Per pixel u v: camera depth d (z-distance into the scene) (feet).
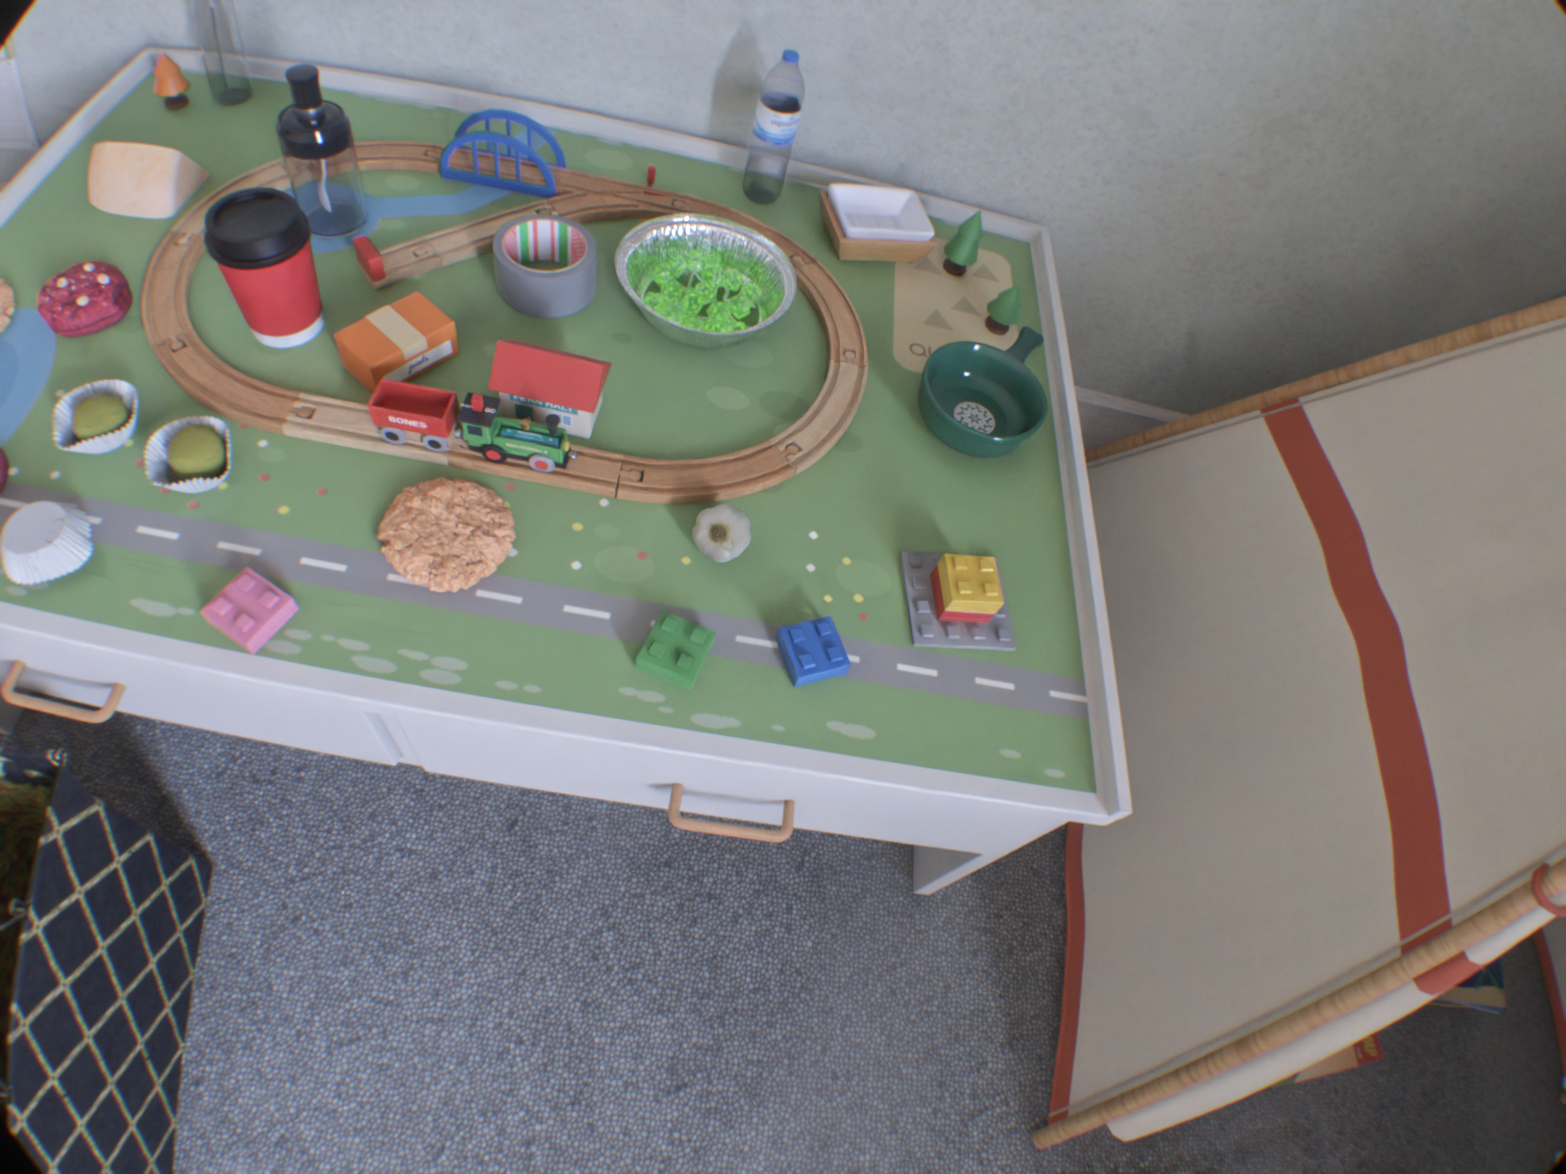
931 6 2.811
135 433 2.104
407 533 2.083
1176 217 3.429
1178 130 3.099
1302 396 3.177
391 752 2.348
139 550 1.942
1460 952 2.073
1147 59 2.880
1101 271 3.707
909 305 3.067
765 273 2.867
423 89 3.087
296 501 2.113
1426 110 2.851
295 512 2.096
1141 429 4.460
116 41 2.950
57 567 1.813
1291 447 3.184
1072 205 3.441
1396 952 2.207
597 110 3.251
